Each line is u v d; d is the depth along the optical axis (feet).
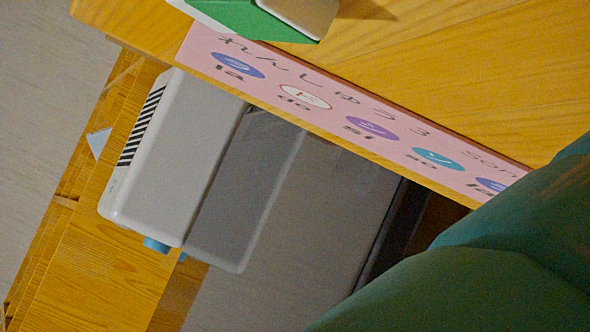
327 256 3.903
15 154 11.735
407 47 0.969
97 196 8.057
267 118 5.904
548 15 0.742
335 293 3.650
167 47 1.465
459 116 1.139
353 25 0.974
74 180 10.339
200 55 1.381
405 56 1.001
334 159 4.366
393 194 3.556
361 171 3.975
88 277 8.038
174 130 6.697
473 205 1.660
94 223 8.051
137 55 9.310
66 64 11.871
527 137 1.101
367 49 1.034
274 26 0.911
